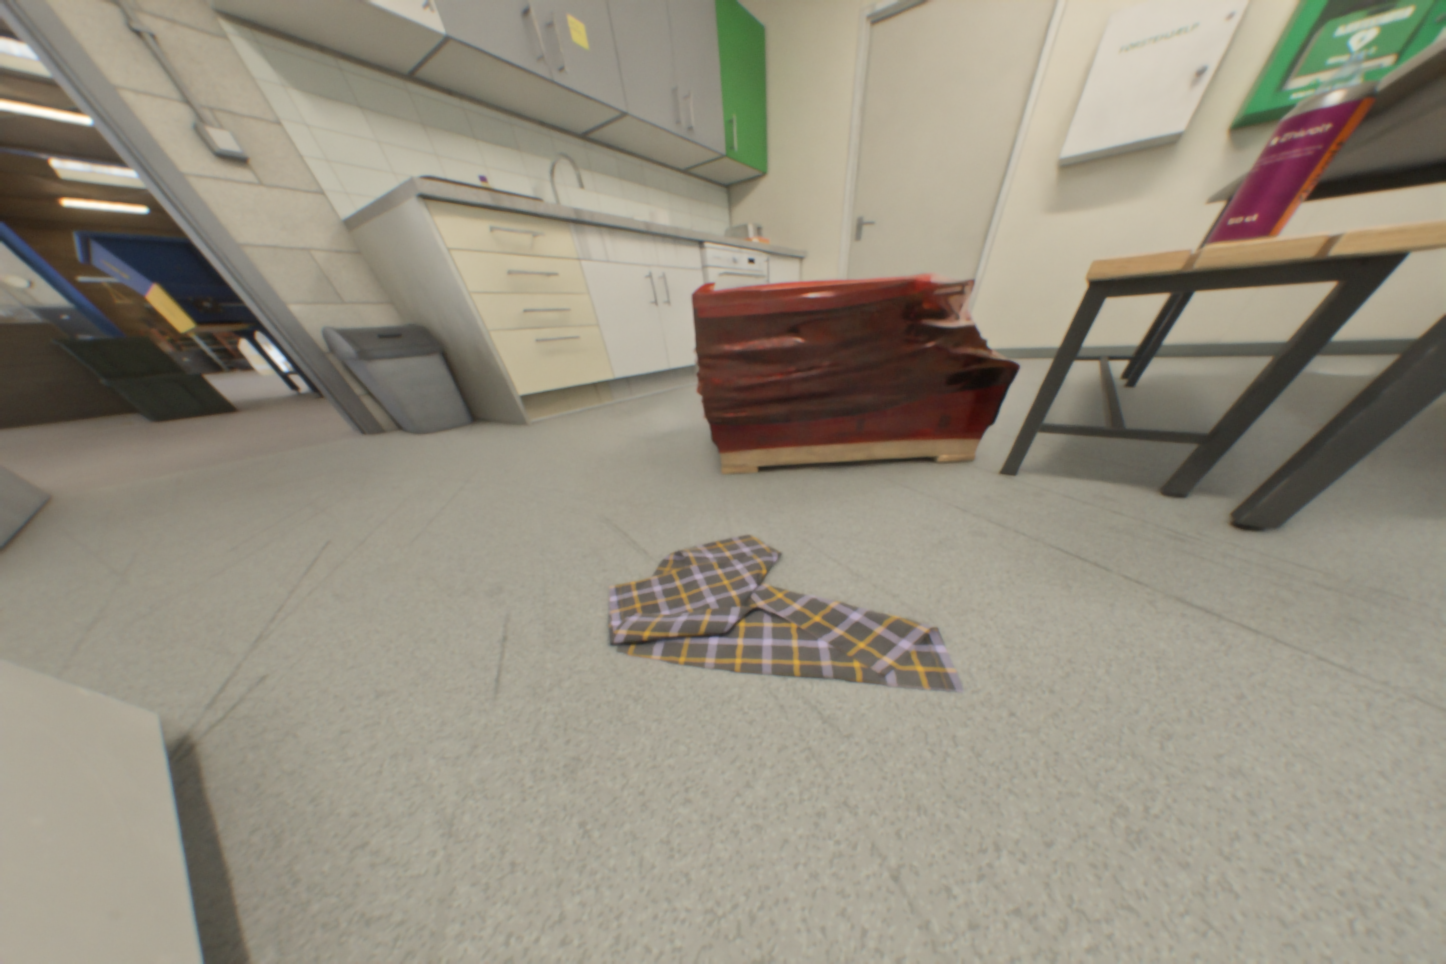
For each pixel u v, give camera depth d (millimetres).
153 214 11652
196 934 215
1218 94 1585
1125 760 299
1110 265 493
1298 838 250
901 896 238
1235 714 325
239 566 673
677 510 760
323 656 459
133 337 2604
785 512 721
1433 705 321
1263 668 362
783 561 576
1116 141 1695
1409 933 211
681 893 246
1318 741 302
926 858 253
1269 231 481
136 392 2353
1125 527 597
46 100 8099
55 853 199
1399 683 340
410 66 1332
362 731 365
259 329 2795
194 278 2497
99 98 981
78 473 1365
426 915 244
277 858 277
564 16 1422
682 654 422
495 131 1618
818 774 304
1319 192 1164
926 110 2054
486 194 1200
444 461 1191
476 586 570
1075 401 1348
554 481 960
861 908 234
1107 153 1785
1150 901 229
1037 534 596
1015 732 324
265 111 1180
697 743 333
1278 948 209
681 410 1672
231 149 1135
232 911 252
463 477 1037
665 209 2380
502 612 511
